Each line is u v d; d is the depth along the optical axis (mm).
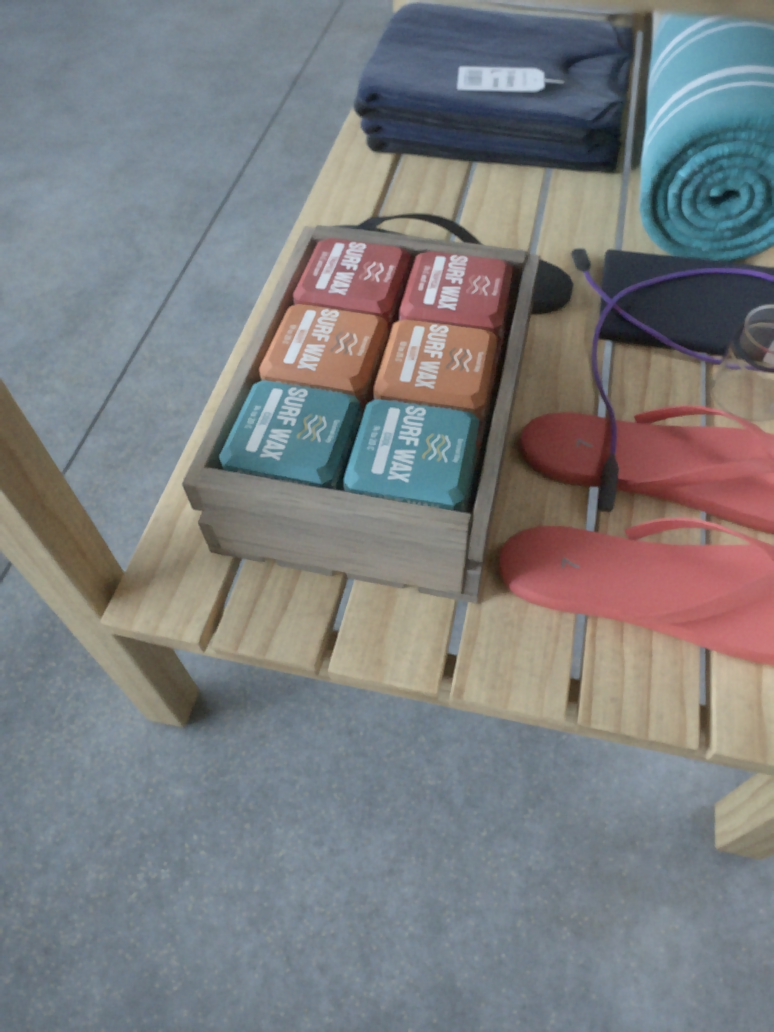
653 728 479
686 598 516
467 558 486
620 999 617
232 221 1216
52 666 791
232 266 1153
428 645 515
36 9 1663
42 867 682
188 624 527
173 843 691
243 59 1517
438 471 480
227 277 1138
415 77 817
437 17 889
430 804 706
